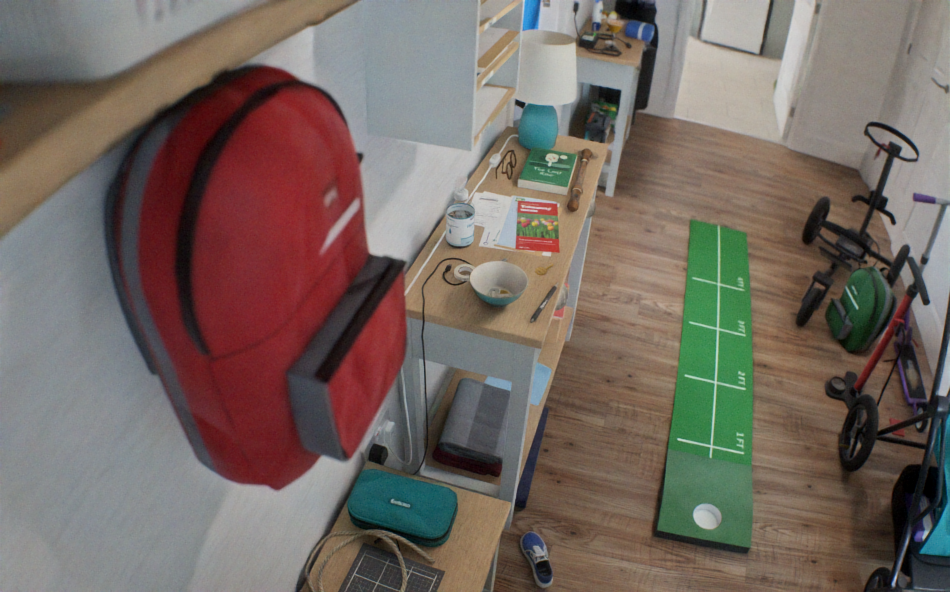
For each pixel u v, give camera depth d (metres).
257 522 0.920
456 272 1.324
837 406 2.147
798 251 2.919
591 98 4.089
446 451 1.674
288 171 0.470
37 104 0.242
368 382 0.620
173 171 0.421
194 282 0.436
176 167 0.422
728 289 2.636
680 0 3.474
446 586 1.129
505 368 1.308
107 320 0.525
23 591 0.419
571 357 2.288
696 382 2.213
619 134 2.927
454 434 1.663
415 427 1.529
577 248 2.070
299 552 1.108
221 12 0.322
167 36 0.285
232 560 0.851
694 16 5.559
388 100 0.963
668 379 2.227
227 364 0.493
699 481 1.864
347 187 0.575
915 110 2.866
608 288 2.599
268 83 0.490
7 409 0.403
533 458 1.869
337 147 0.542
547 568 1.635
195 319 0.446
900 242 2.914
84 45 0.240
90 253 0.483
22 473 0.425
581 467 1.926
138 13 0.254
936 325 2.344
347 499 1.263
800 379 2.250
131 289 0.449
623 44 2.860
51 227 0.426
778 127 4.137
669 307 2.530
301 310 0.542
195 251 0.428
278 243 0.471
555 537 1.733
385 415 1.441
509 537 1.727
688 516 1.750
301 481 1.066
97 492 0.536
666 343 2.369
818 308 2.410
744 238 2.953
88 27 0.234
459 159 1.576
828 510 1.796
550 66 1.575
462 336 1.283
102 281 0.507
